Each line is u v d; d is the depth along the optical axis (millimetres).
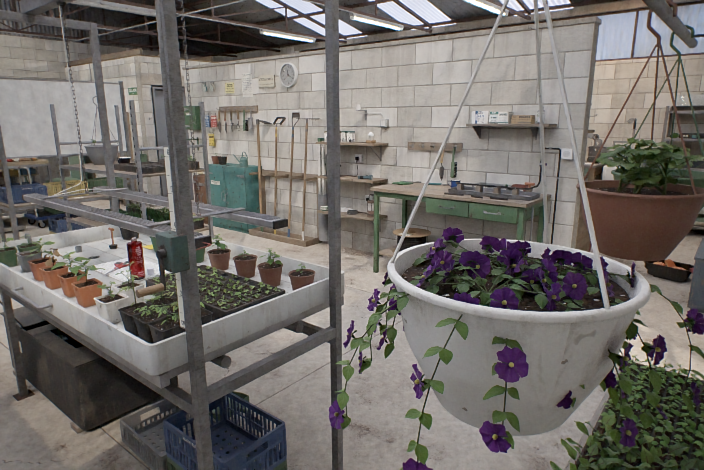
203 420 1453
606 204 1085
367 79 5123
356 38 9352
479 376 458
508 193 4165
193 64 8640
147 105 8096
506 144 4313
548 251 561
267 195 6483
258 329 1649
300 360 3078
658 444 1346
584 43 3778
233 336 1568
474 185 4221
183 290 1362
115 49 10346
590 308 470
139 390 2529
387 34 8905
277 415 2510
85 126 5715
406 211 5065
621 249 1109
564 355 431
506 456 2197
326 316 3757
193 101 7140
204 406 1449
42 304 1851
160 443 2290
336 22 1649
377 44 4953
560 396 457
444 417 2485
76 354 2371
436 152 4769
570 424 2423
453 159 4588
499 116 4149
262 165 6435
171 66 1213
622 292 509
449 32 8216
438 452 2226
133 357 1419
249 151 6549
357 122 5312
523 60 4089
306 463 2160
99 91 2768
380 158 5200
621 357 440
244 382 1563
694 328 524
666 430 1400
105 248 2691
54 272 2032
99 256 2533
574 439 2310
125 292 1793
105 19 10209
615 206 1070
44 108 5359
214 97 6808
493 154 4405
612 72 6759
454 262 532
